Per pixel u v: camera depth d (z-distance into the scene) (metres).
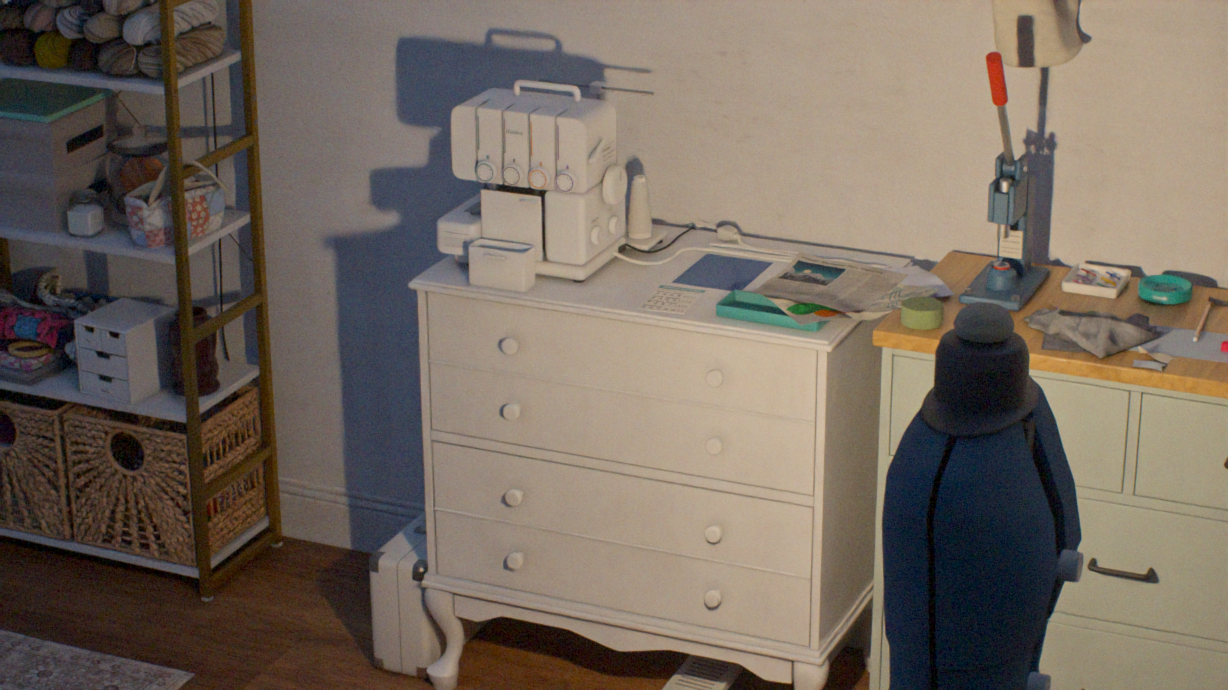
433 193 5.056
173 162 4.855
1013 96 4.498
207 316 5.132
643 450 4.489
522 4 4.832
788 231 4.770
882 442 4.336
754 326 4.324
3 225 5.117
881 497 4.373
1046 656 4.349
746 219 4.797
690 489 4.477
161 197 5.047
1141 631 4.258
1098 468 4.189
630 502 4.537
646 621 4.600
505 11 4.851
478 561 4.717
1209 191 4.409
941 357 2.750
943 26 4.506
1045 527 2.750
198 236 5.037
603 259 4.577
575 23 4.800
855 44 4.586
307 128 5.125
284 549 5.428
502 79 4.905
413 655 4.874
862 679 4.885
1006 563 2.702
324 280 5.235
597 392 4.486
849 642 5.006
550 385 4.521
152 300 5.436
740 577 4.498
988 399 2.731
